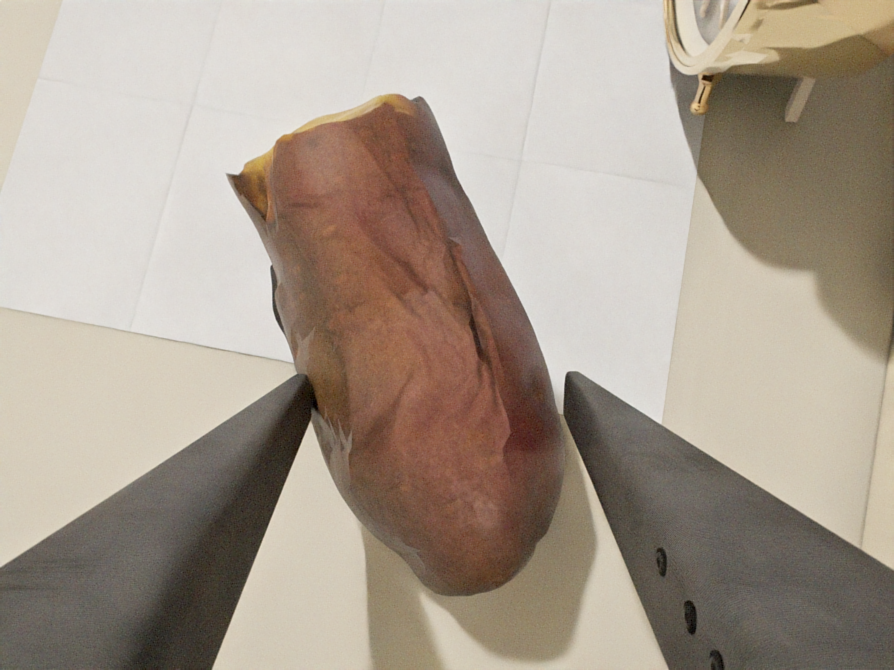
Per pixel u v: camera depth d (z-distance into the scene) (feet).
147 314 0.751
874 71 0.776
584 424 0.519
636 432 0.454
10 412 0.739
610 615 0.683
